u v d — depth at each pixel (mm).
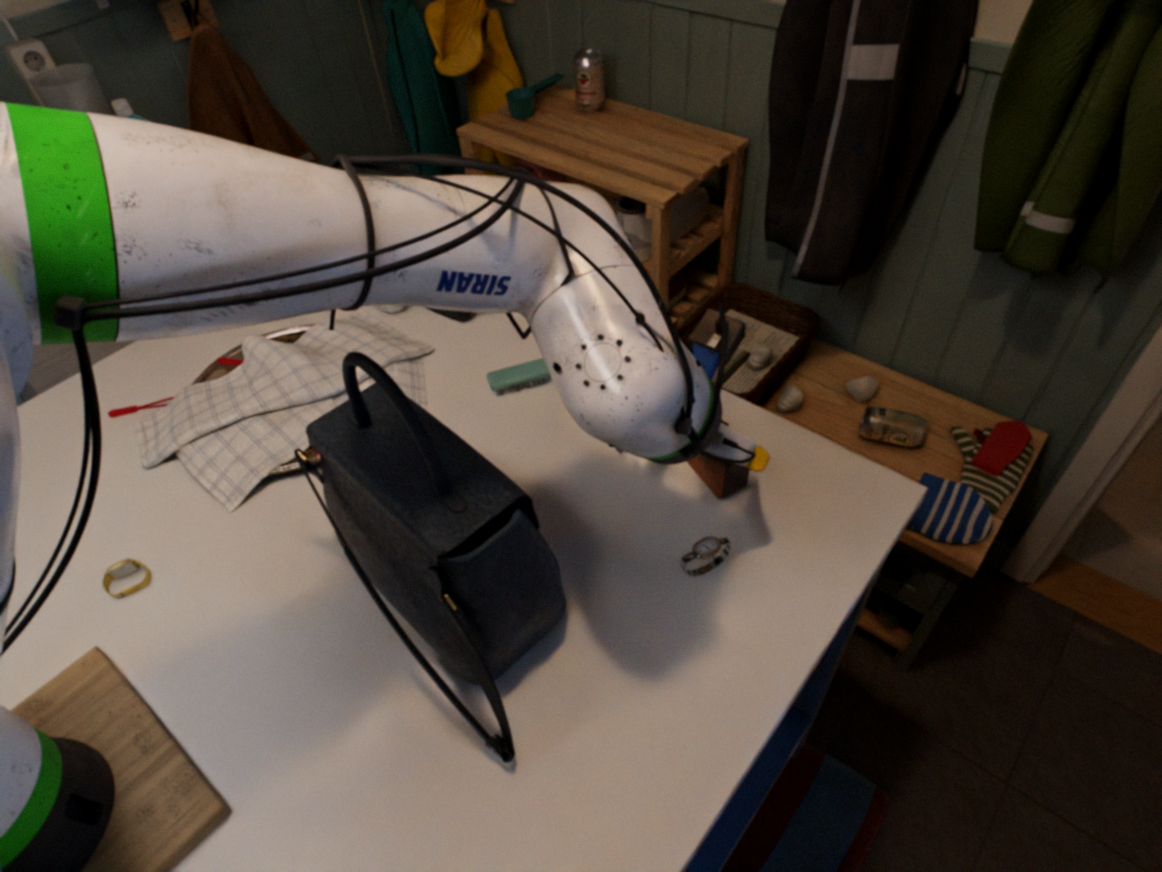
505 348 1108
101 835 650
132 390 1087
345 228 452
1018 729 1523
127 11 1627
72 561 880
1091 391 1374
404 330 1151
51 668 785
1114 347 1300
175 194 383
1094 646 1636
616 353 526
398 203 481
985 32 1141
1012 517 1666
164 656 788
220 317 428
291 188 431
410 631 793
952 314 1460
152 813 663
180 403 1027
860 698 1585
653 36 1514
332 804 677
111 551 887
